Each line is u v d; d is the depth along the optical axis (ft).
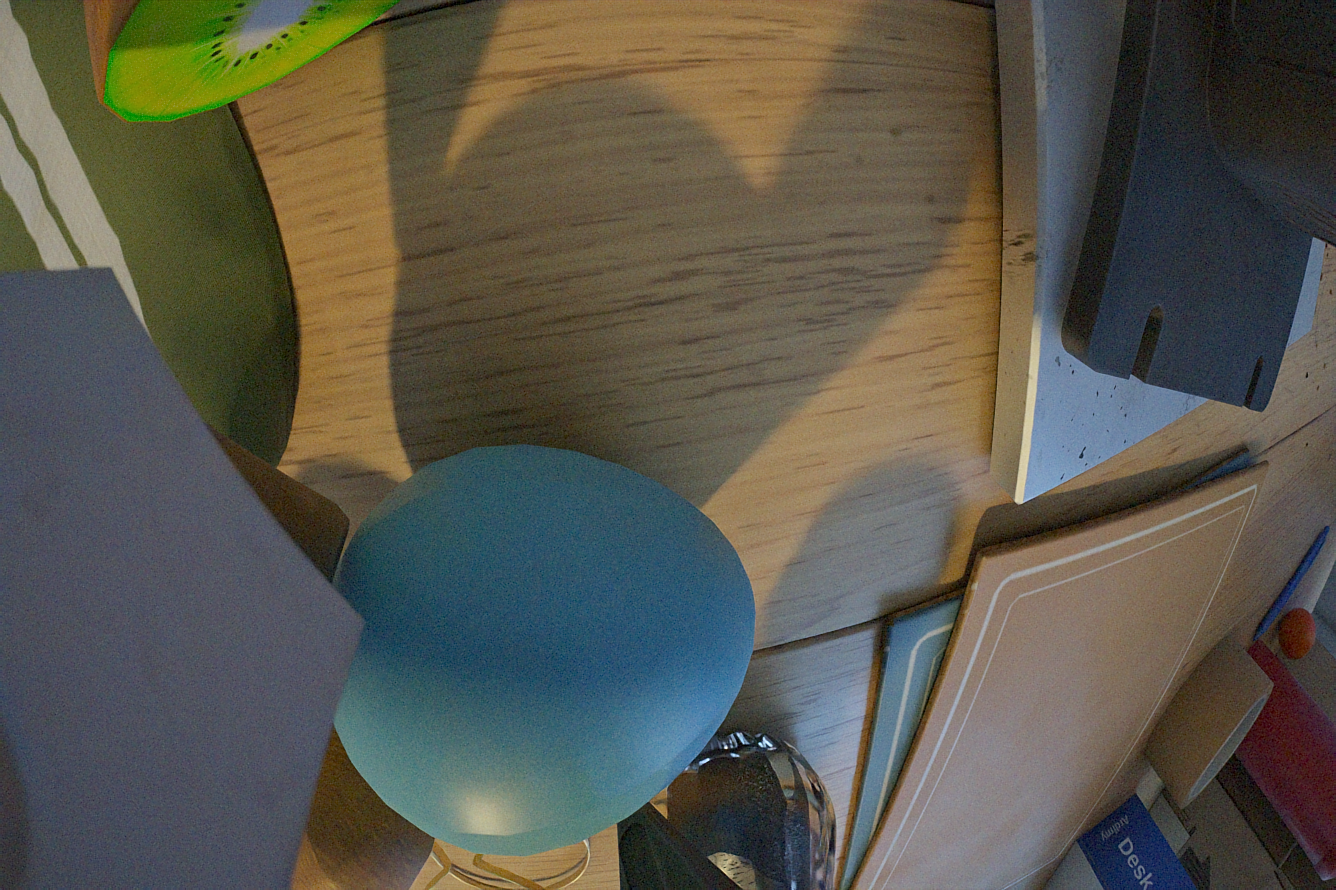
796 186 0.331
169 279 0.225
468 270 0.309
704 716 0.251
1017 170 0.326
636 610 0.232
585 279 0.326
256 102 0.242
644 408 0.362
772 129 0.317
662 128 0.305
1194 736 0.759
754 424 0.382
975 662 0.498
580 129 0.296
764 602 0.442
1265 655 0.915
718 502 0.399
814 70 0.309
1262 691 0.687
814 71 0.309
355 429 0.325
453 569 0.209
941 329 0.387
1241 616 0.841
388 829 0.280
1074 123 0.294
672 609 0.243
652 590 0.240
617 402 0.357
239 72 0.184
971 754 0.575
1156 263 0.310
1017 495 0.396
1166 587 0.575
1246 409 0.545
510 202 0.301
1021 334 0.359
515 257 0.313
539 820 0.203
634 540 0.250
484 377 0.333
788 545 0.426
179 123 0.214
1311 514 0.822
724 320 0.352
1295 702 0.770
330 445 0.324
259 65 0.194
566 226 0.313
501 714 0.194
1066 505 0.492
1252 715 0.777
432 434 0.338
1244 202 0.314
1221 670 0.777
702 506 0.397
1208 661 0.810
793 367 0.373
